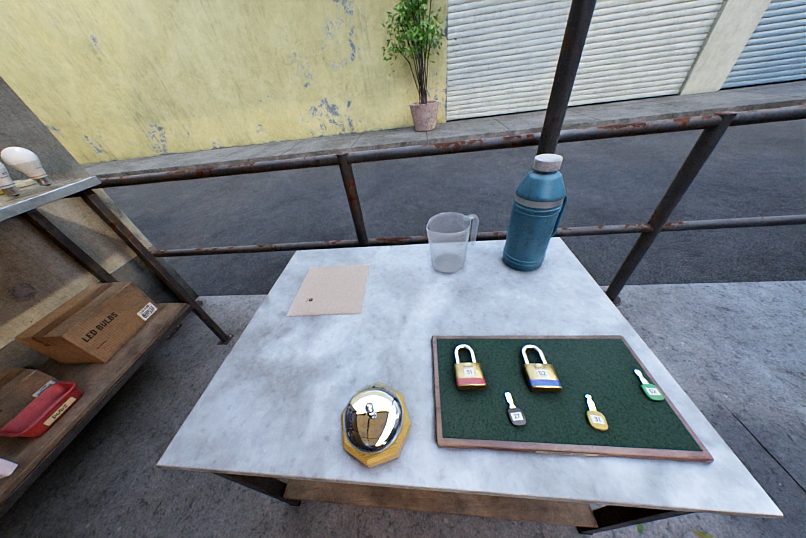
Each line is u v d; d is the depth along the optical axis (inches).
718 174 82.46
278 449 16.26
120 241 48.20
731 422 31.62
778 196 68.80
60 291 40.07
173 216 110.33
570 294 23.40
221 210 109.24
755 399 33.20
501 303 23.52
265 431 17.20
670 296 47.39
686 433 14.08
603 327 20.36
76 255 40.97
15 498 24.89
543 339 19.58
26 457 26.57
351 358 20.83
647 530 25.60
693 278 50.18
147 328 39.70
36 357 37.35
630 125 29.87
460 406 16.52
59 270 40.06
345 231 81.78
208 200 121.57
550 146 27.97
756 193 71.19
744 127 113.98
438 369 18.69
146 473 34.73
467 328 21.80
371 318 23.94
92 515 31.81
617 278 45.08
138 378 46.95
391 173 121.20
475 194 92.08
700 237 59.46
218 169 37.31
